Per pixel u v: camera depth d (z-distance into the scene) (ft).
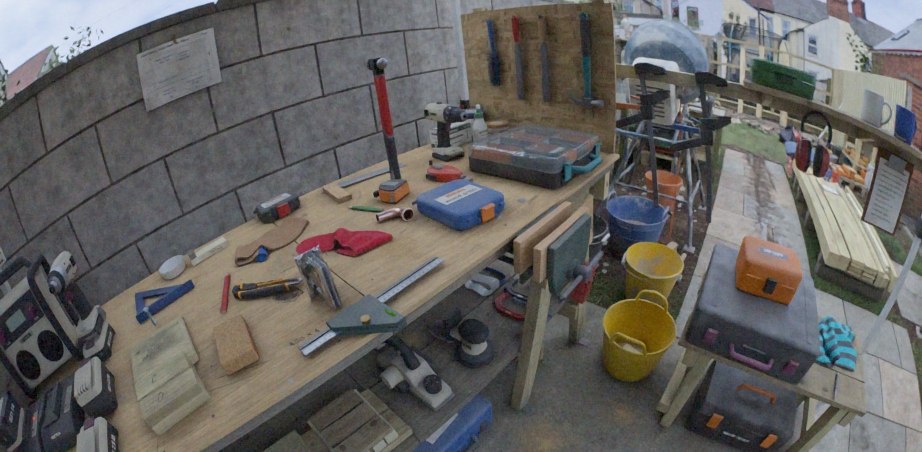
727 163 10.788
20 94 1.034
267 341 1.661
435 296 2.053
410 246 2.368
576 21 3.146
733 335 2.394
